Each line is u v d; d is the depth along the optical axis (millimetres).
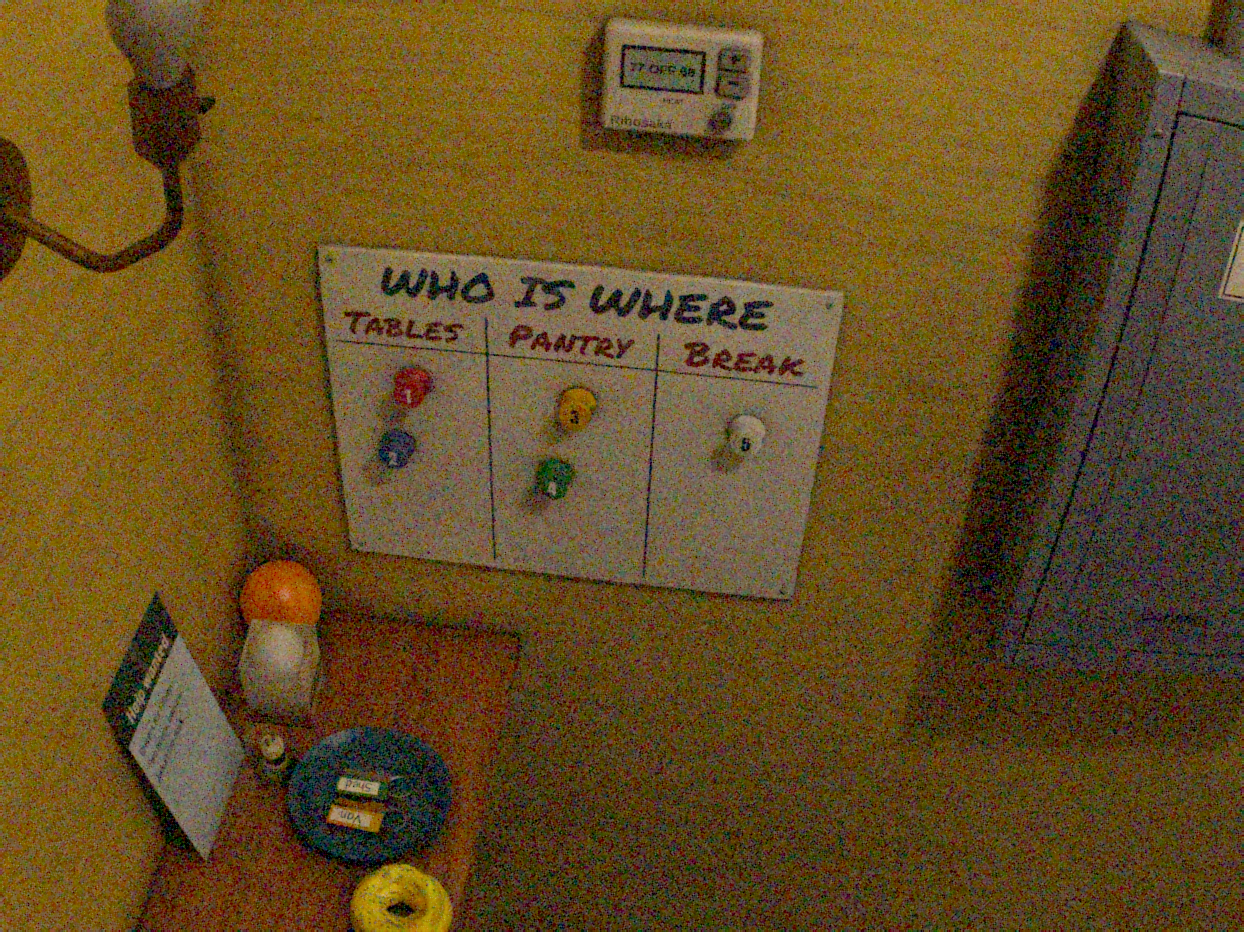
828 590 1285
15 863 807
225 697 1266
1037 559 1092
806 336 1092
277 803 1169
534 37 953
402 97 995
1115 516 1051
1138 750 1406
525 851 1641
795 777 1482
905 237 1031
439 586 1338
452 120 1005
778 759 1463
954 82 939
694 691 1401
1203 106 812
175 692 1092
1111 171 916
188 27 623
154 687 1056
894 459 1174
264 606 1275
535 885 1695
